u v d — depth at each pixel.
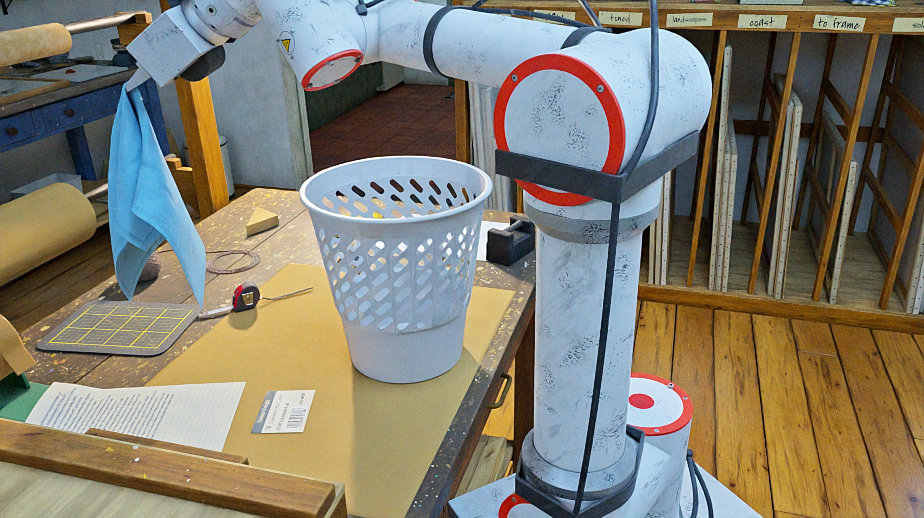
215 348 1.231
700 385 2.581
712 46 3.335
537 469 0.700
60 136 4.004
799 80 3.367
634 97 0.517
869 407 2.451
